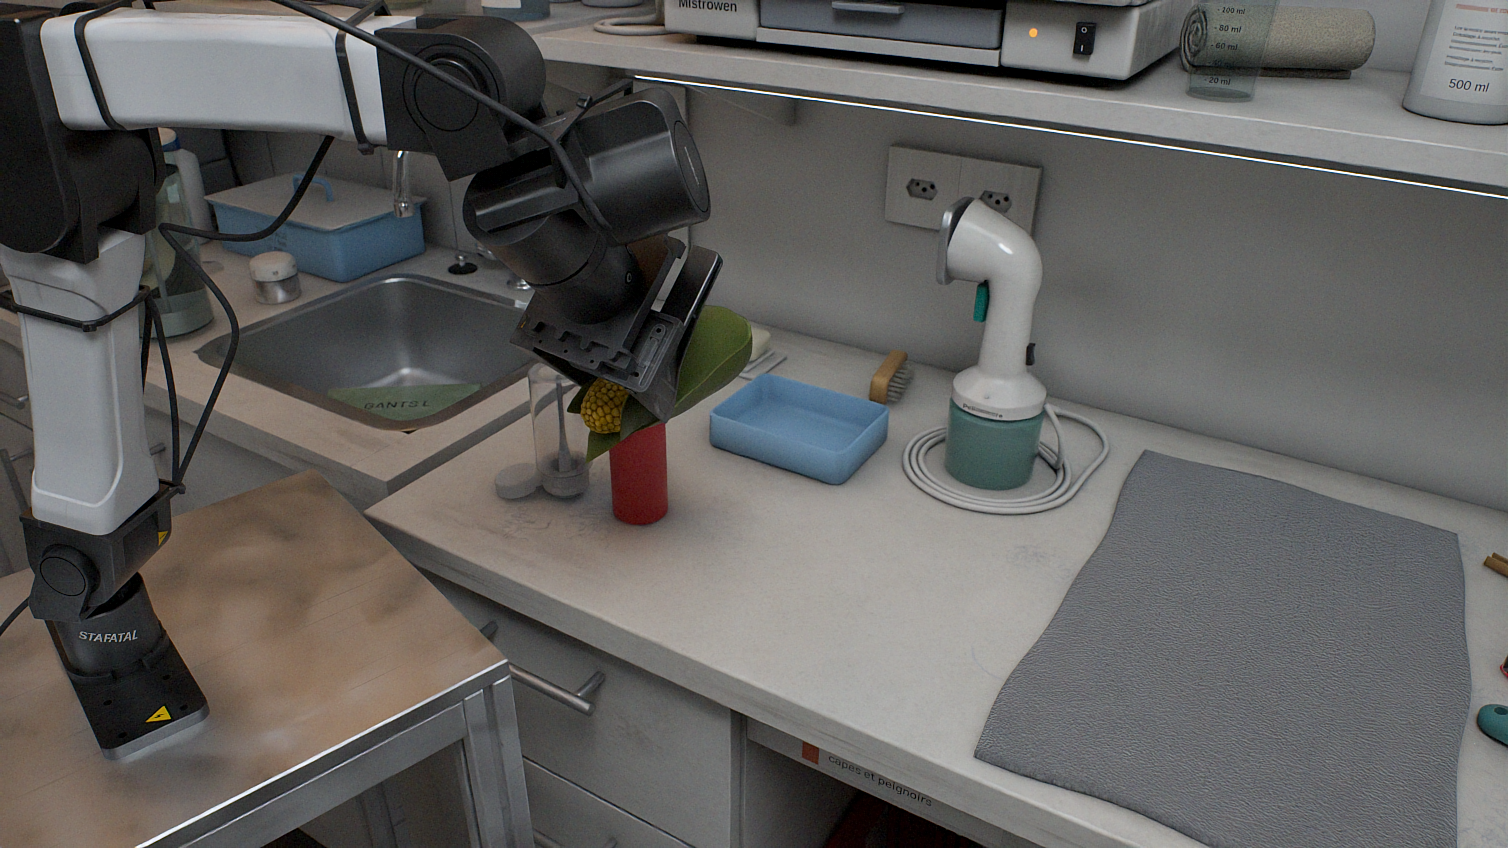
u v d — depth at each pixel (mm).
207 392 1182
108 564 656
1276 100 749
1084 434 1117
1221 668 782
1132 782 681
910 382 1225
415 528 944
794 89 895
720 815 898
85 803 632
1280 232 1001
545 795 1044
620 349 599
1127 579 879
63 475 633
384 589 831
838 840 1157
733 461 1058
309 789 680
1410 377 990
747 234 1337
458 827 1182
